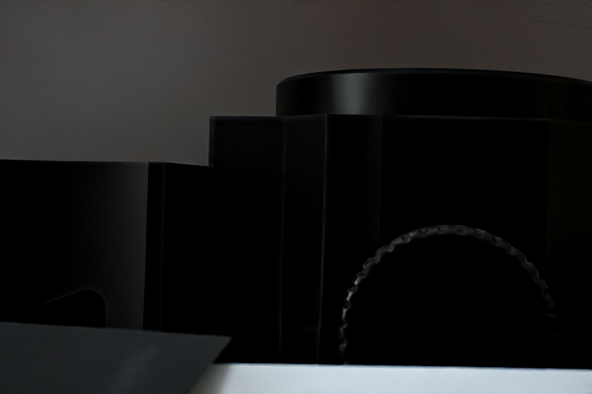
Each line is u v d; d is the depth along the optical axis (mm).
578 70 151
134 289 111
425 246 97
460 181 109
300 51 151
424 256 97
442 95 112
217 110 150
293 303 112
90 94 150
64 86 150
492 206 109
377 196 110
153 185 111
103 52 150
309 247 111
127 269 112
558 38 151
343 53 151
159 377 52
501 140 109
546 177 108
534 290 97
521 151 109
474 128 109
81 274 113
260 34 151
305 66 151
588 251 111
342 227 110
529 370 57
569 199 110
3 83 150
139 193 111
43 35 150
